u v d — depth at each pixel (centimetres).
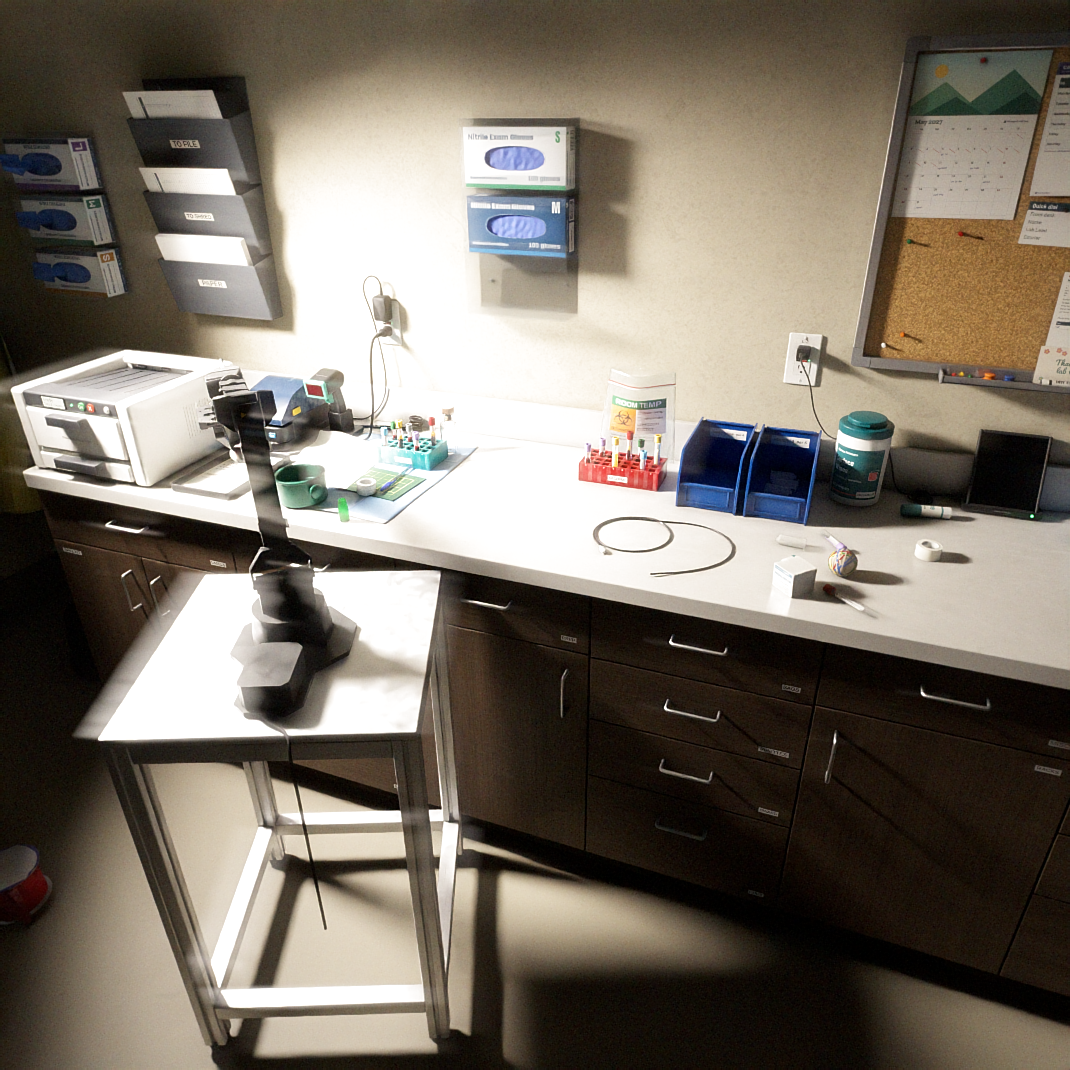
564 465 198.8
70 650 266.5
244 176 204.9
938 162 154.4
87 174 222.0
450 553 161.2
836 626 137.8
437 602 155.2
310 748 124.0
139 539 197.5
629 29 164.3
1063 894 148.2
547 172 175.4
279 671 127.5
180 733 123.0
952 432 176.5
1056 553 158.4
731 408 191.8
